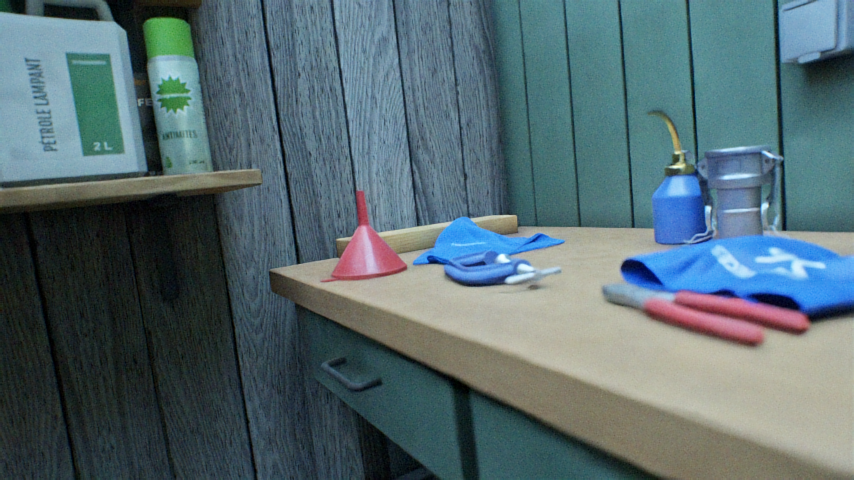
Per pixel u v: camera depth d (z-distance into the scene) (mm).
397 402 630
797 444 227
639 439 297
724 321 359
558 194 1199
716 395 280
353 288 702
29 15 682
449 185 1263
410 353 529
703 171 715
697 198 758
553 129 1183
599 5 1031
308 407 1114
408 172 1205
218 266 1011
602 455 354
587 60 1076
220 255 1049
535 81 1209
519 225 1330
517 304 520
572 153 1145
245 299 1040
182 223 977
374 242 792
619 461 342
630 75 996
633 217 1044
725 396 278
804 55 701
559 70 1143
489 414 464
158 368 967
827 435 230
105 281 919
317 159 1098
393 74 1175
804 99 756
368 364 692
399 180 1194
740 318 391
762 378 295
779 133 794
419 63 1208
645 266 579
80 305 902
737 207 681
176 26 724
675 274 519
